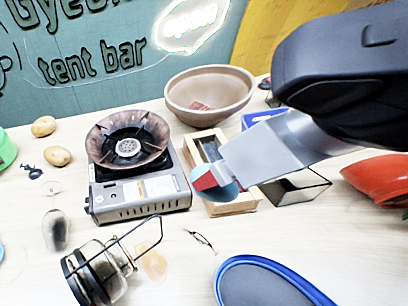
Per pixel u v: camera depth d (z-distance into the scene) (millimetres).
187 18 1388
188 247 610
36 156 969
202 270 571
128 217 671
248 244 587
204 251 596
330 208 612
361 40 195
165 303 545
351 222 591
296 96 194
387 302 515
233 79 853
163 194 618
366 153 688
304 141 235
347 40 195
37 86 1685
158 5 1343
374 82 183
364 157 682
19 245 721
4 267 687
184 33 1451
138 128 823
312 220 600
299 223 599
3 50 1499
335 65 185
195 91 931
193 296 542
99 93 1739
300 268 545
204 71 898
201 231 629
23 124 1948
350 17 207
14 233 753
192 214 664
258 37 1527
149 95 1766
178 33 1449
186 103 934
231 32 1471
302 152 232
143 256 620
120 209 632
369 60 185
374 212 600
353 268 542
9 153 937
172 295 551
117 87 1706
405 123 197
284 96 196
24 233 745
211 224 636
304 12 1465
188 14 1383
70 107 1828
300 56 193
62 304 590
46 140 1023
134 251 633
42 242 710
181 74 895
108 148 792
